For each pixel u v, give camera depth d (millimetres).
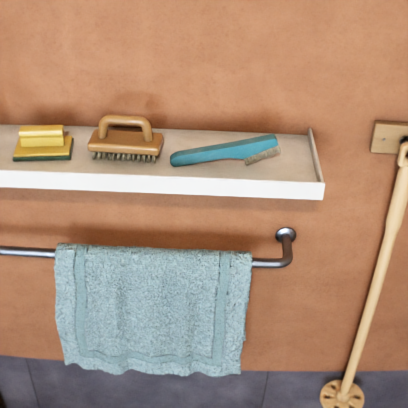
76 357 1342
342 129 1106
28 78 1056
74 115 1099
